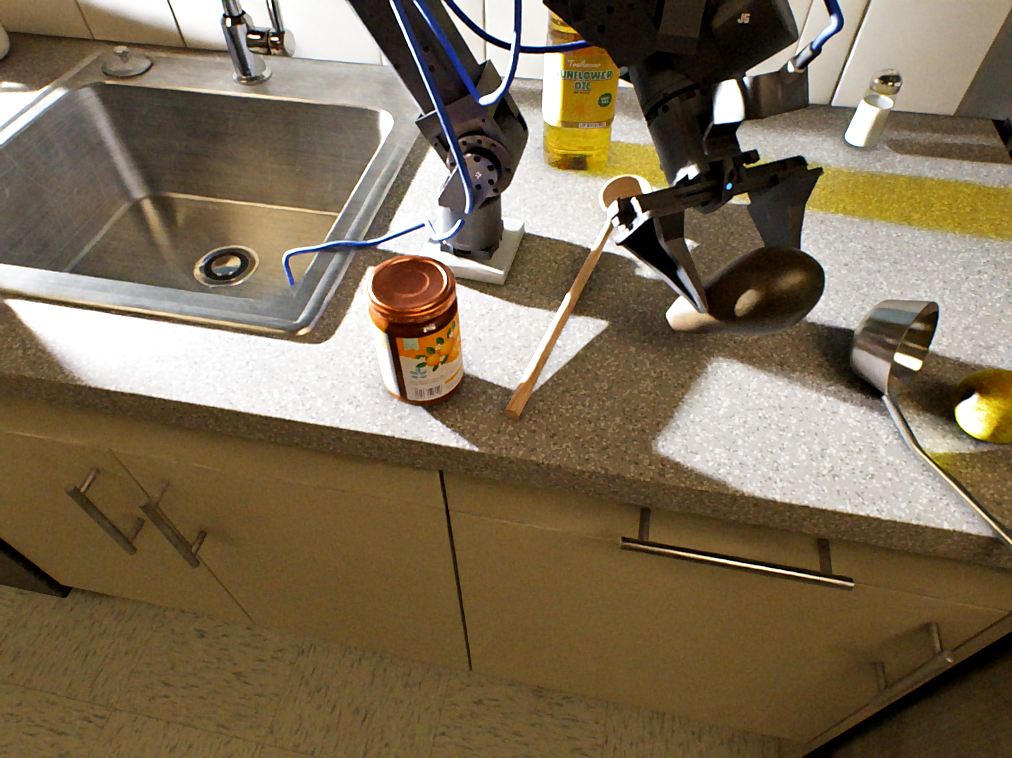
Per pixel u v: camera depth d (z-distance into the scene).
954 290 0.647
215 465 0.738
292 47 0.890
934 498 0.502
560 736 1.223
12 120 0.860
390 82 0.917
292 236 0.979
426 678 1.289
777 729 1.051
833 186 0.758
